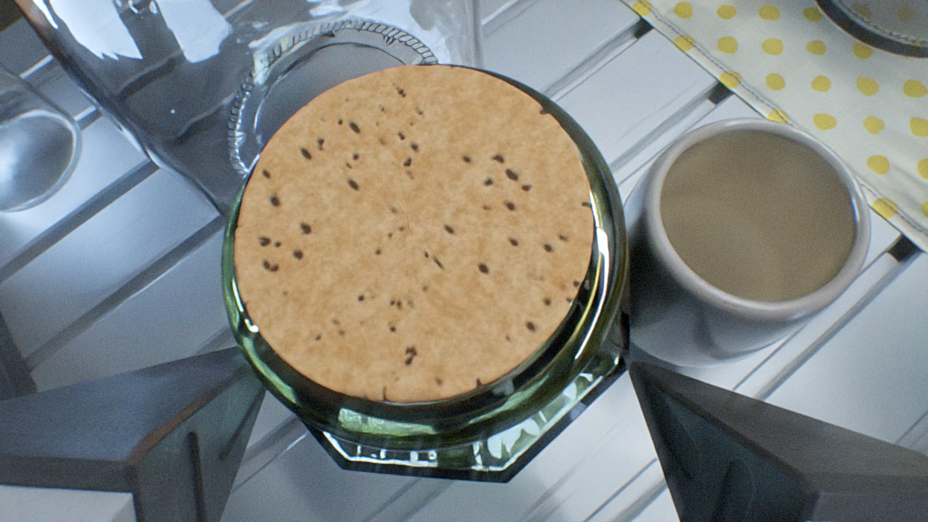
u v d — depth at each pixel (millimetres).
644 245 150
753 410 93
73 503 58
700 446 90
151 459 64
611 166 246
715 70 254
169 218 260
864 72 246
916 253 220
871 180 229
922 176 227
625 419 210
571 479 205
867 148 234
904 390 203
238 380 93
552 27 272
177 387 83
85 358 241
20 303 254
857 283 229
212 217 258
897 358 207
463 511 206
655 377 112
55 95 292
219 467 86
